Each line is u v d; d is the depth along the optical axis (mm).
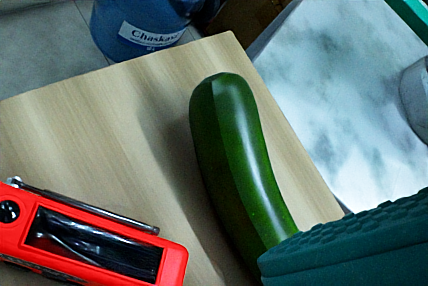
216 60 318
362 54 604
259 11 1137
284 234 235
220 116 236
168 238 245
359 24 634
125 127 260
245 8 1172
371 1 684
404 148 565
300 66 523
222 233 263
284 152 315
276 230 234
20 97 234
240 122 238
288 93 492
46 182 223
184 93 292
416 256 50
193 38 1317
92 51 1122
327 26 588
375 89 585
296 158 319
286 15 953
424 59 606
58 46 1077
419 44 710
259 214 234
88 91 257
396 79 624
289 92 494
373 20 661
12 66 995
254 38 1194
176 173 264
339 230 66
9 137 223
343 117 525
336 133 506
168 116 278
